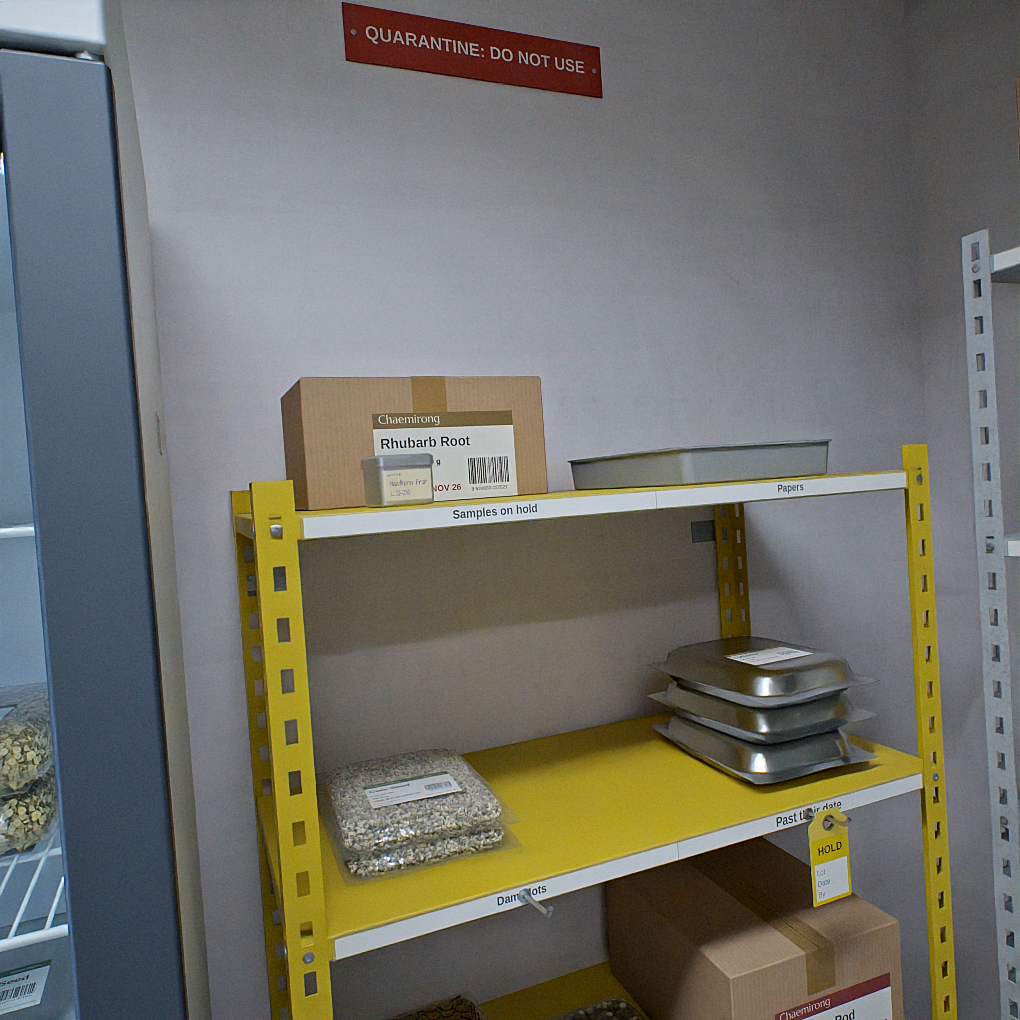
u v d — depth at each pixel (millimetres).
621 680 1415
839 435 1616
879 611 1658
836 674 1100
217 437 1150
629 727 1357
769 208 1546
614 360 1409
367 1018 1235
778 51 1555
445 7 1287
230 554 1157
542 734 1354
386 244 1248
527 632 1343
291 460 1091
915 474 1078
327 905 831
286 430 1115
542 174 1354
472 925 1304
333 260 1216
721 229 1501
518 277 1337
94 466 448
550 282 1360
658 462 1041
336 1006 1217
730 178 1509
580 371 1383
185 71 1134
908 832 1691
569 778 1142
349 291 1225
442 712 1284
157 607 504
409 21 1258
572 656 1376
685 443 1469
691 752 1187
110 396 451
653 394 1441
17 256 434
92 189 448
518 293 1337
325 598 1211
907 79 1691
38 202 438
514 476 1097
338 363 1219
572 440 1377
